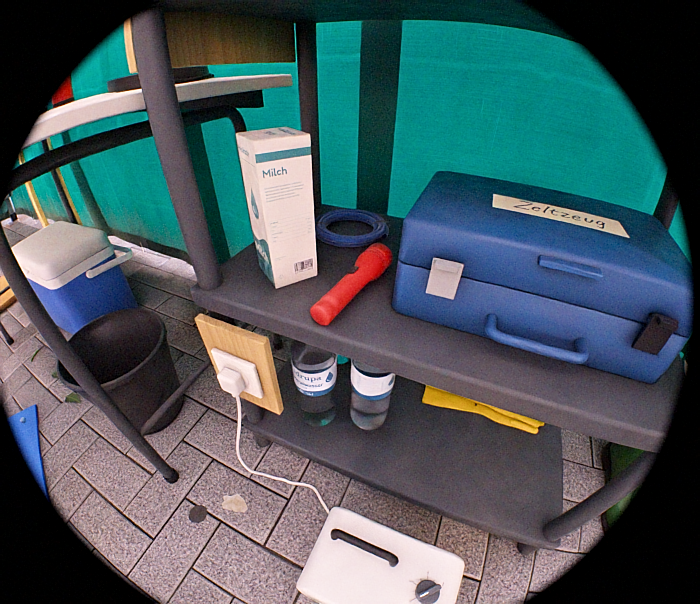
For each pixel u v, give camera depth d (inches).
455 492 22.24
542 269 11.39
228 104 23.06
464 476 23.17
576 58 18.75
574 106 20.79
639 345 10.76
